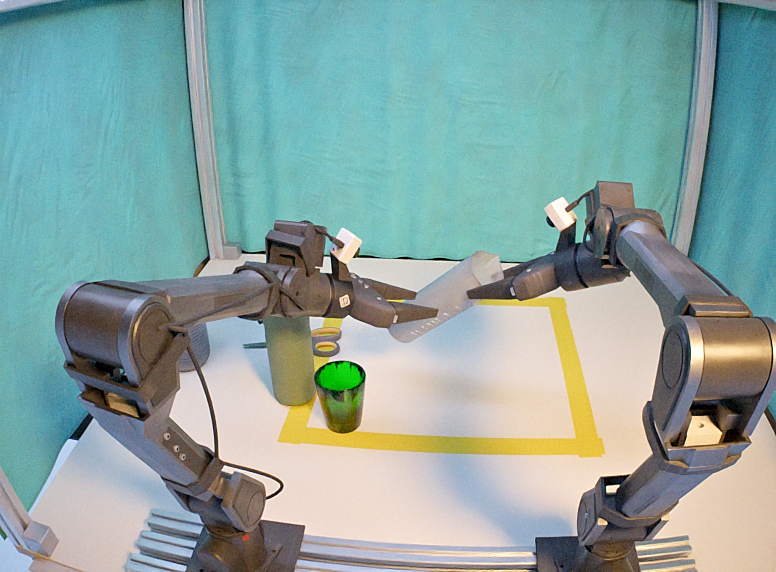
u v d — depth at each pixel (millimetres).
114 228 1048
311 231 718
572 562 604
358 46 1273
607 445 869
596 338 1146
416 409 977
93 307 390
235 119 1376
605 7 1163
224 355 1119
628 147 1303
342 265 756
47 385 825
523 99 1281
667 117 1251
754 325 345
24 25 686
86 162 928
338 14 1239
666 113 1245
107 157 999
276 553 660
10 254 731
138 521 734
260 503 602
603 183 674
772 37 860
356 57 1285
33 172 768
